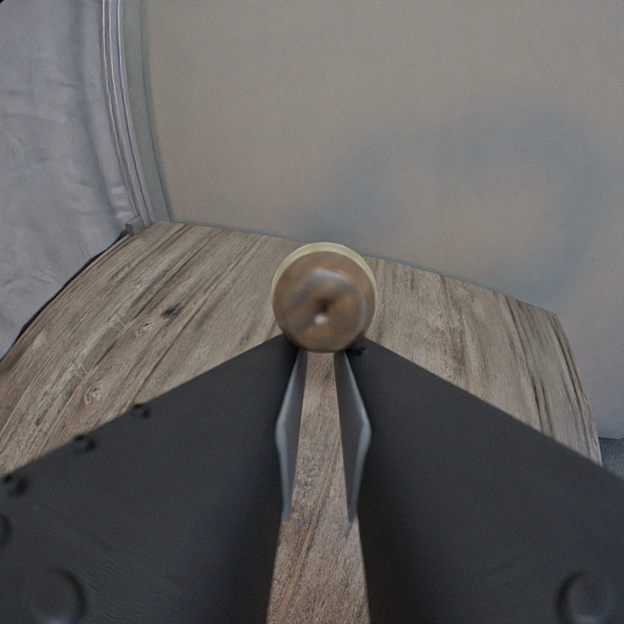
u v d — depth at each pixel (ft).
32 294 1.053
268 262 1.534
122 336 1.073
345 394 0.170
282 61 1.163
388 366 0.167
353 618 0.402
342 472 0.761
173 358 1.023
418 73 1.019
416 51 0.915
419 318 1.281
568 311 1.678
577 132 0.793
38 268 1.055
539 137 0.970
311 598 0.455
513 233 1.501
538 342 1.203
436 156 1.369
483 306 1.388
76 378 0.872
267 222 2.171
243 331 1.157
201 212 2.288
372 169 1.586
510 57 0.700
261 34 1.022
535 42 0.536
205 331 1.140
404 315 1.289
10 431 0.580
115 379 0.910
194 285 1.358
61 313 1.132
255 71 1.243
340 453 0.808
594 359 1.843
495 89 0.900
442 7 0.630
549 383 1.000
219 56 1.172
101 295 1.262
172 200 2.270
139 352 1.023
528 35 0.525
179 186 2.124
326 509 0.671
